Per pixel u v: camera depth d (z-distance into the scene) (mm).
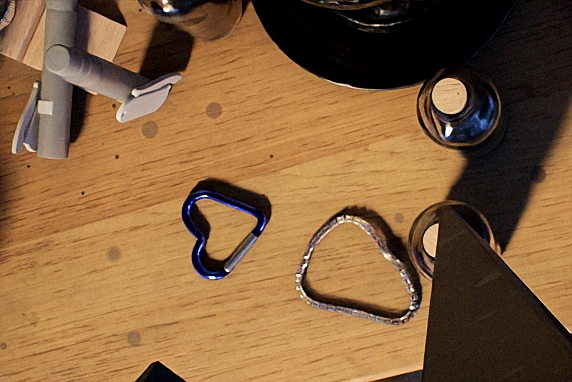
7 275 676
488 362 119
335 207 633
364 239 628
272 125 645
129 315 656
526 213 609
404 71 618
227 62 654
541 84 612
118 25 667
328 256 632
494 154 615
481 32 609
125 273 659
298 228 637
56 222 671
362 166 631
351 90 636
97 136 669
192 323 647
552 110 610
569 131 607
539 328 118
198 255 644
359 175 631
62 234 670
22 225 676
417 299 619
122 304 658
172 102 660
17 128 648
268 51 648
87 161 668
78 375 661
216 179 650
